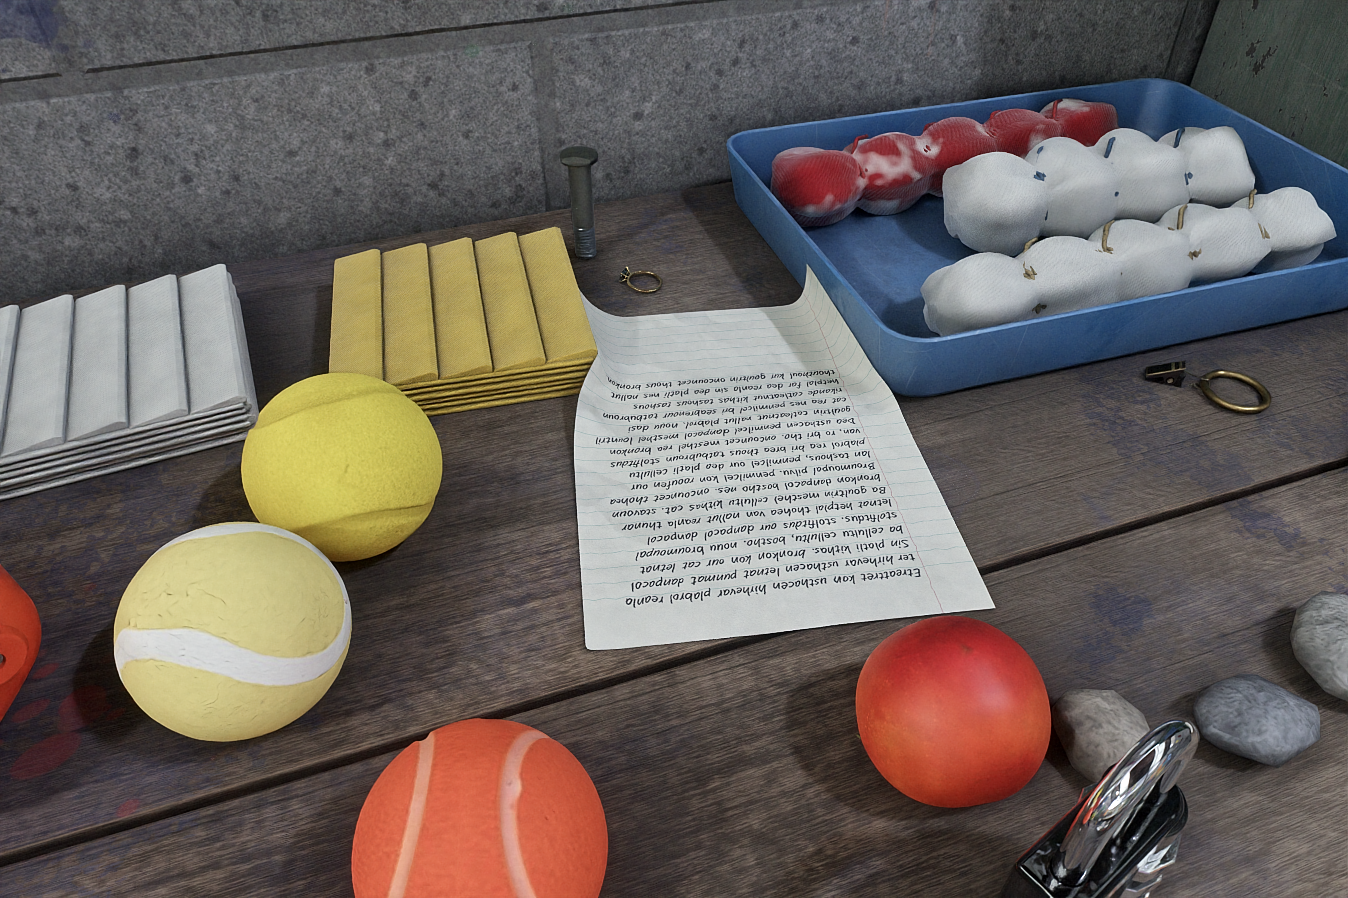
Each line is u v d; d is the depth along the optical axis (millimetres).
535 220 571
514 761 236
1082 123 583
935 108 597
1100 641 338
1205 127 611
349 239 560
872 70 607
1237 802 292
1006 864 278
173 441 404
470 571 362
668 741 308
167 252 529
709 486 394
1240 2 637
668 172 603
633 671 330
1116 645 336
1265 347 472
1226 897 270
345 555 340
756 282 518
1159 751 195
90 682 324
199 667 267
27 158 476
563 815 232
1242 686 303
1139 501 390
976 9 605
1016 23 622
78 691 321
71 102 468
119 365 420
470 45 515
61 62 456
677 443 416
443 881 217
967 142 557
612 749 306
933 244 541
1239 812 289
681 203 587
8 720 313
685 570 361
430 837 220
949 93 638
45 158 479
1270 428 425
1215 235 476
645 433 421
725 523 379
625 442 417
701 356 465
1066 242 463
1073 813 225
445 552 369
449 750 236
